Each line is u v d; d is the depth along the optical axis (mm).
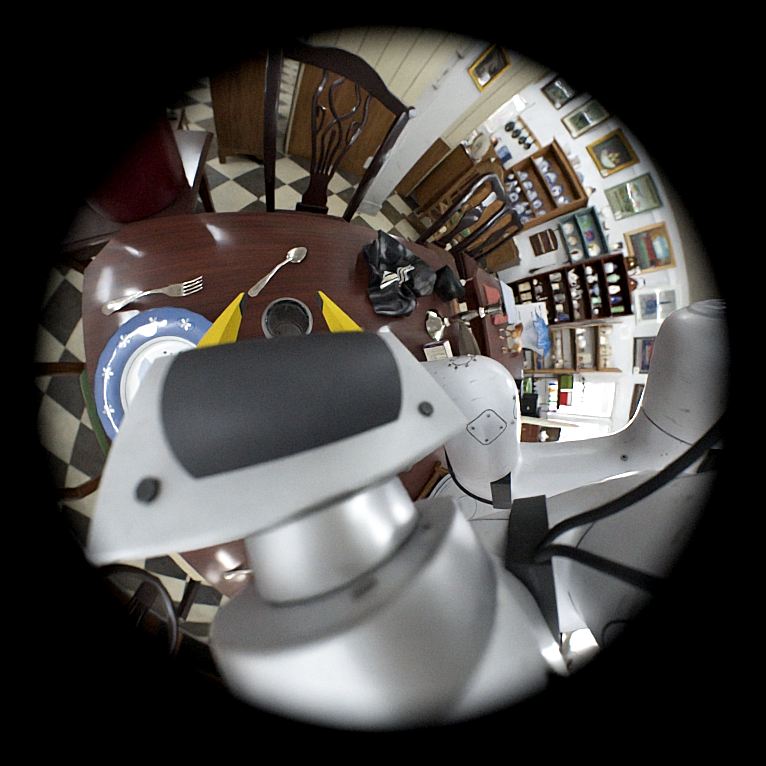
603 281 1067
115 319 84
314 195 432
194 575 216
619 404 1223
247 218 189
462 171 915
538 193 1287
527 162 1082
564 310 1724
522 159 1067
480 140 671
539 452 127
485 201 613
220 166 441
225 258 182
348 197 1045
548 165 935
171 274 133
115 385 84
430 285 361
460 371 112
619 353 1169
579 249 1237
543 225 1505
